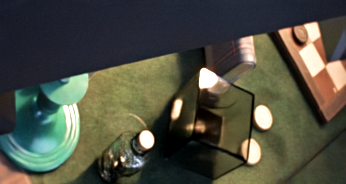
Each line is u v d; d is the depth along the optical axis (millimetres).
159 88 669
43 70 81
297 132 753
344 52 135
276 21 79
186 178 646
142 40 78
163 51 82
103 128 616
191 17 74
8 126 146
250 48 633
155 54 82
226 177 672
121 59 82
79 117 607
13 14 66
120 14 71
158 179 628
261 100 740
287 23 80
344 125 804
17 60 77
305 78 772
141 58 83
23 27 69
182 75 691
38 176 562
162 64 683
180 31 77
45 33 72
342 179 767
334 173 762
